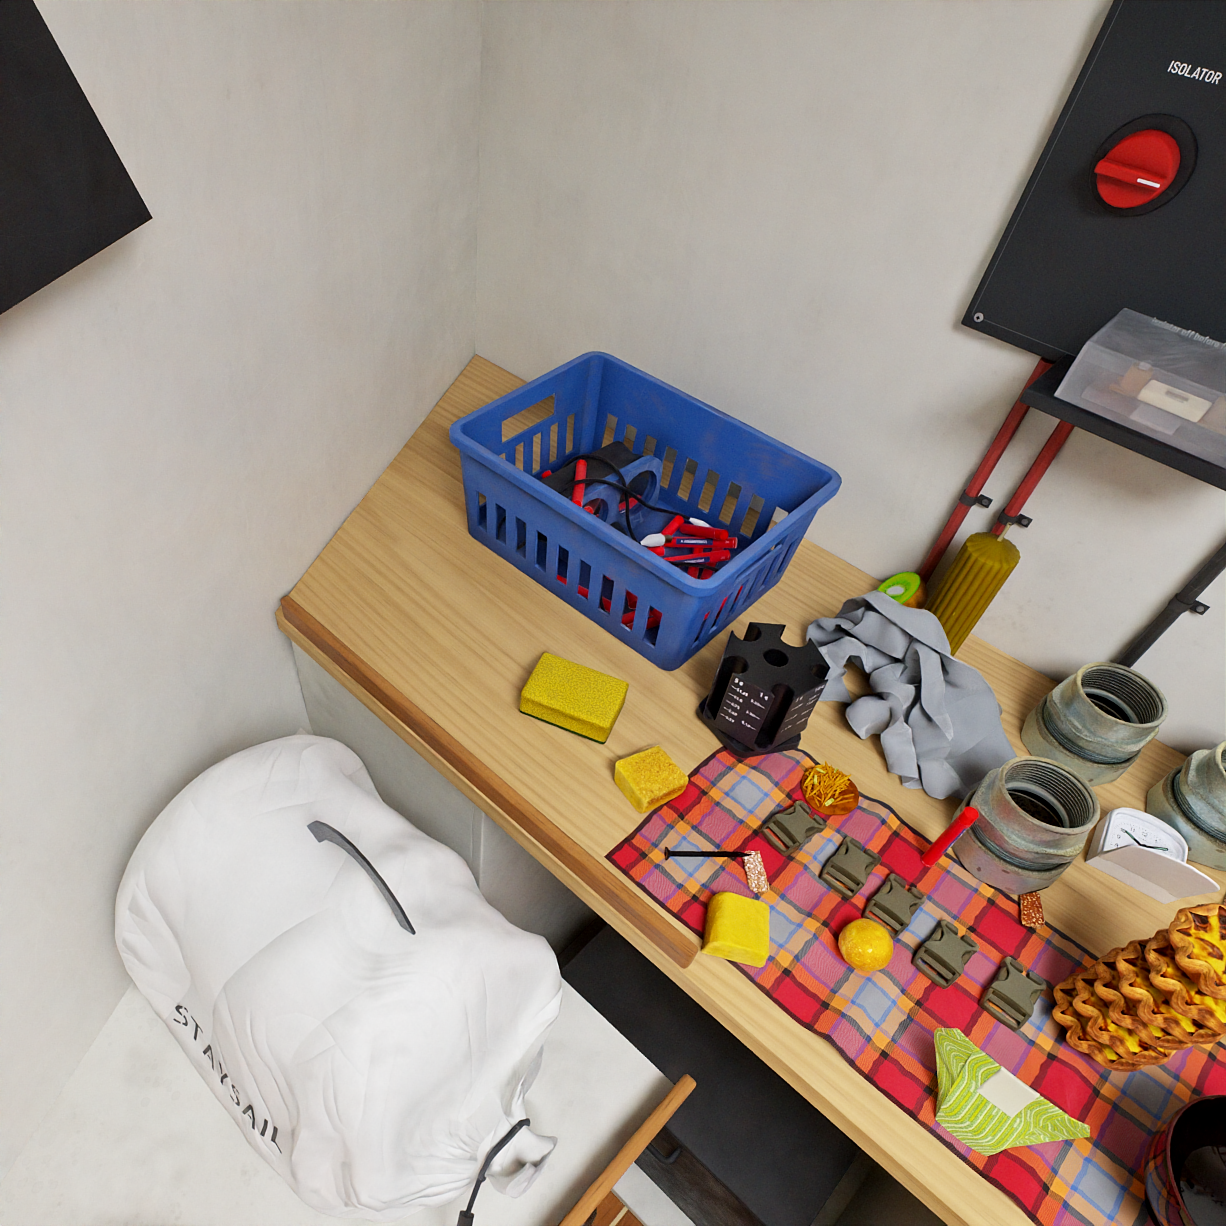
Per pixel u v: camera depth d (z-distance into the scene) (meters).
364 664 0.819
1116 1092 0.615
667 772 0.753
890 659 0.830
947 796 0.766
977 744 0.804
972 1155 0.587
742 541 0.965
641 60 0.828
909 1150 0.589
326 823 0.690
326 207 0.760
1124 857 0.686
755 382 0.935
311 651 0.884
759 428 0.964
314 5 0.656
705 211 0.867
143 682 0.723
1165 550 0.730
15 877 0.642
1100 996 0.597
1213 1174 0.562
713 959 0.674
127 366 0.589
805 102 0.743
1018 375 0.740
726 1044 1.138
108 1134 0.765
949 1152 0.589
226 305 0.671
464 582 0.936
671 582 0.754
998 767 0.791
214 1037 0.731
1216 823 0.704
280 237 0.709
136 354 0.594
